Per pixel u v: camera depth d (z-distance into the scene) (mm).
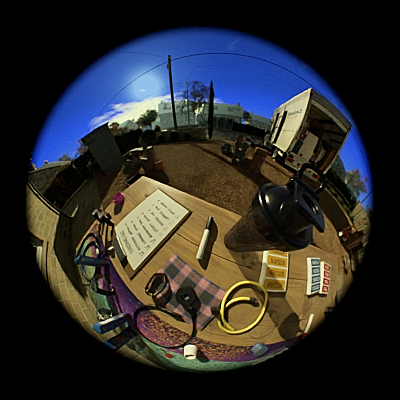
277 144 2415
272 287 95
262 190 76
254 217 75
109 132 1598
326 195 1390
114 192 1479
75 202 1241
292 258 137
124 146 3784
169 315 76
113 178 1980
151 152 1840
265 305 69
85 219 886
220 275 152
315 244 520
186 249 200
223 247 201
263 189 78
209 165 2055
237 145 1687
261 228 63
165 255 185
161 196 322
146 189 364
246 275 143
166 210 277
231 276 147
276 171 2124
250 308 78
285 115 1428
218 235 225
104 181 1943
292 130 1245
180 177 1697
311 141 926
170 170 1933
